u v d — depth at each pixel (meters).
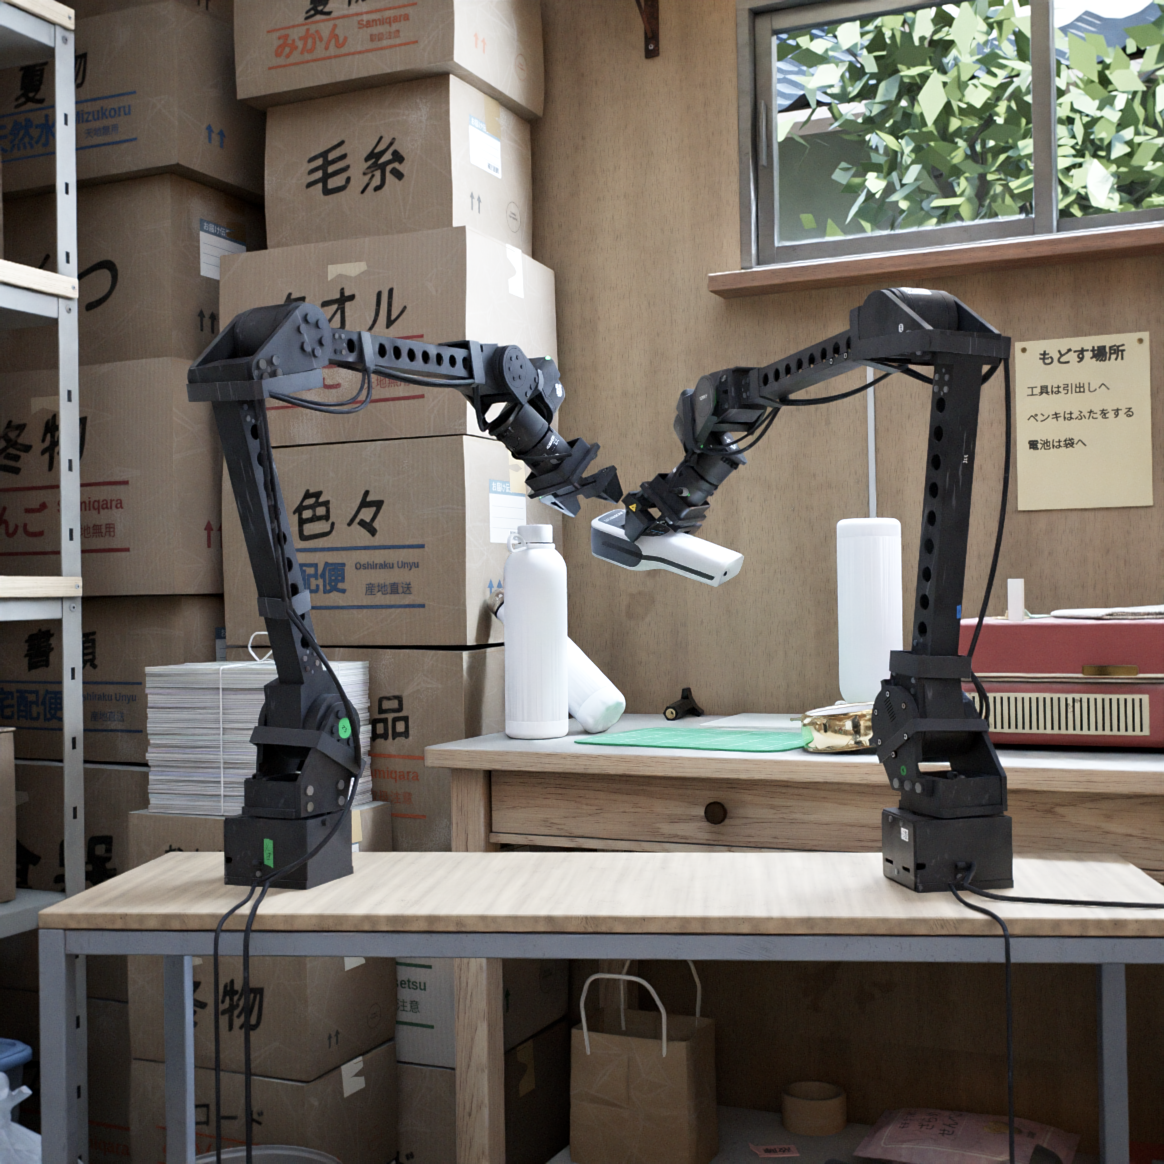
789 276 2.218
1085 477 2.108
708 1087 2.044
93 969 2.316
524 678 1.981
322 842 1.461
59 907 1.388
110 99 2.354
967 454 1.421
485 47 2.246
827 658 2.264
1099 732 1.701
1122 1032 1.552
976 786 1.411
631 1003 2.322
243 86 2.310
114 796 2.301
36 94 2.416
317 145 2.303
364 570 2.191
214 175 2.383
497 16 2.280
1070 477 2.116
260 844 1.472
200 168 2.351
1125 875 1.455
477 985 1.903
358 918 1.340
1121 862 1.524
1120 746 1.702
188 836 2.035
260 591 1.492
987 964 2.165
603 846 1.848
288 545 1.487
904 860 1.414
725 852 1.783
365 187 2.264
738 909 1.330
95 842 2.312
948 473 1.417
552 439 1.895
